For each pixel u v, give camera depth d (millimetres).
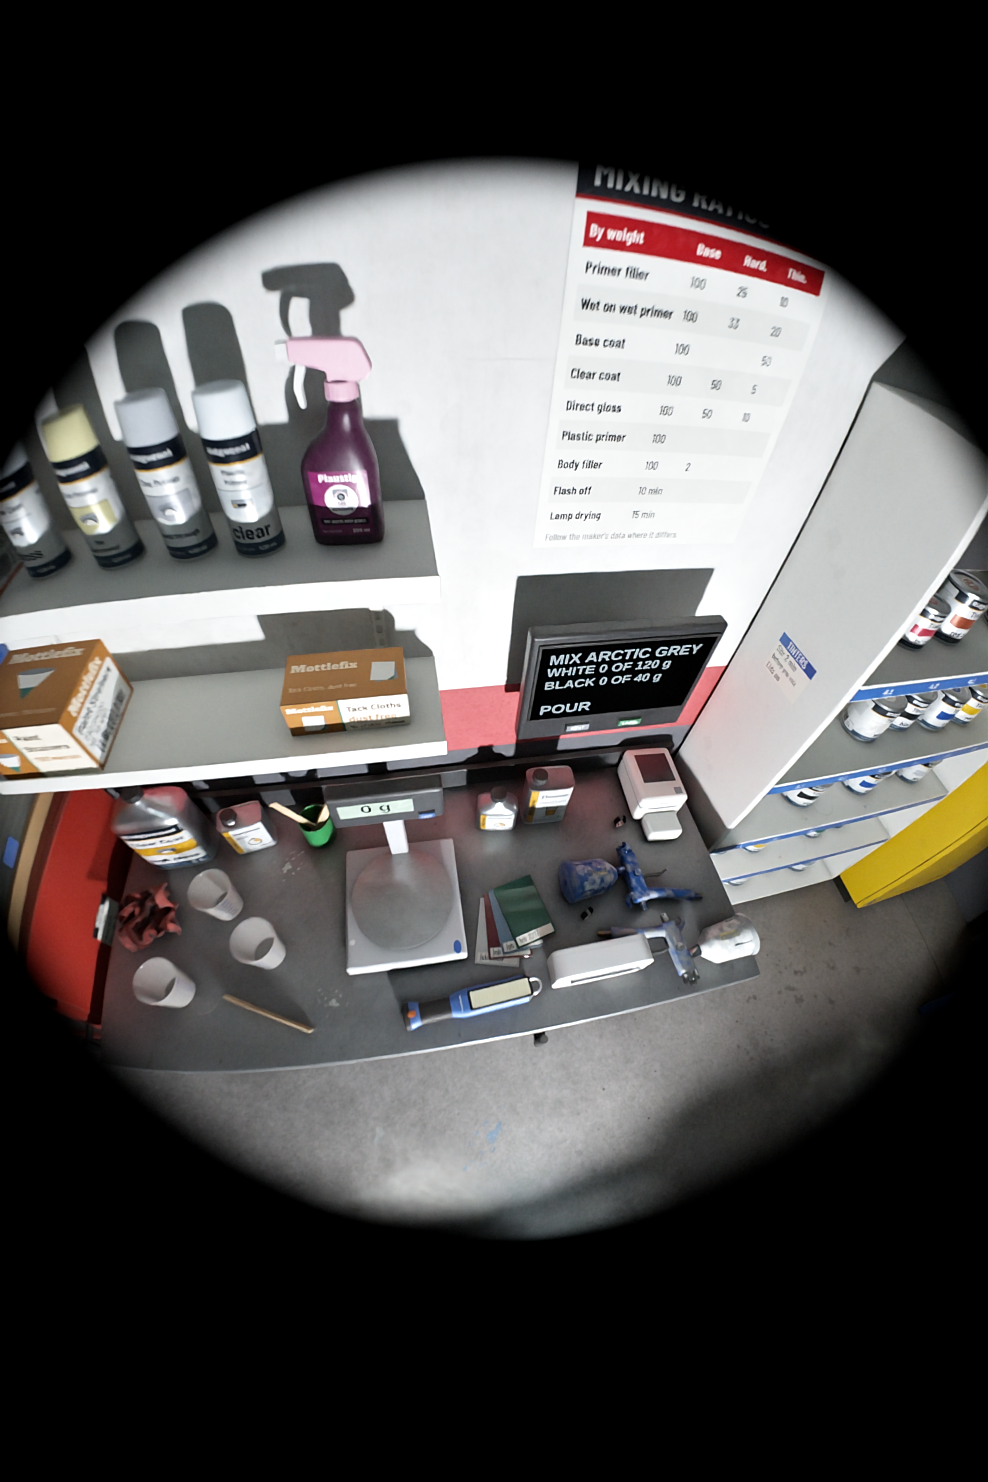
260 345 525
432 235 472
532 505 762
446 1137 1434
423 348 566
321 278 485
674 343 603
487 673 1042
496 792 1150
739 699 1126
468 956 1036
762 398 677
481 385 613
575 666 866
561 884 1143
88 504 488
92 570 554
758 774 1078
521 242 491
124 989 910
